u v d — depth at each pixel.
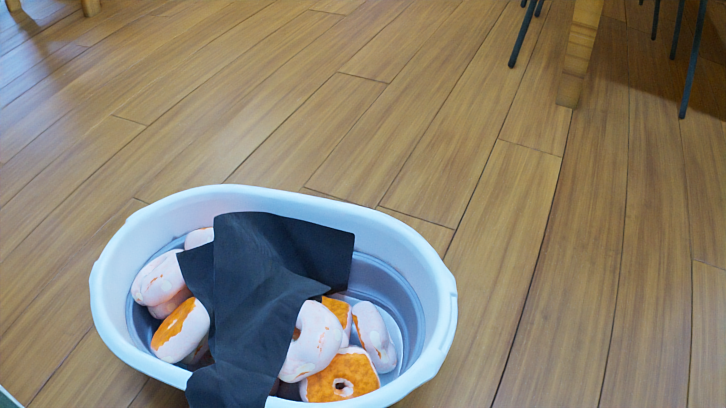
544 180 0.938
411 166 0.965
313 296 0.561
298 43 1.363
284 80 1.207
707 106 1.185
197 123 1.080
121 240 0.579
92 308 0.503
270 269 0.582
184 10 1.598
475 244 0.820
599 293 0.742
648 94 1.204
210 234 0.580
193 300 0.538
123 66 1.306
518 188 0.921
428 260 0.556
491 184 0.928
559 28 1.486
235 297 0.544
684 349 0.655
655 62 1.358
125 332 0.527
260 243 0.611
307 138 1.032
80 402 0.598
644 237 0.827
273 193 0.633
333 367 0.511
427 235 0.836
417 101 1.134
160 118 1.100
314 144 1.017
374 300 0.661
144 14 1.606
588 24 0.973
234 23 1.483
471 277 0.771
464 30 1.432
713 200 0.901
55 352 0.653
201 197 0.639
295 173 0.952
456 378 0.646
